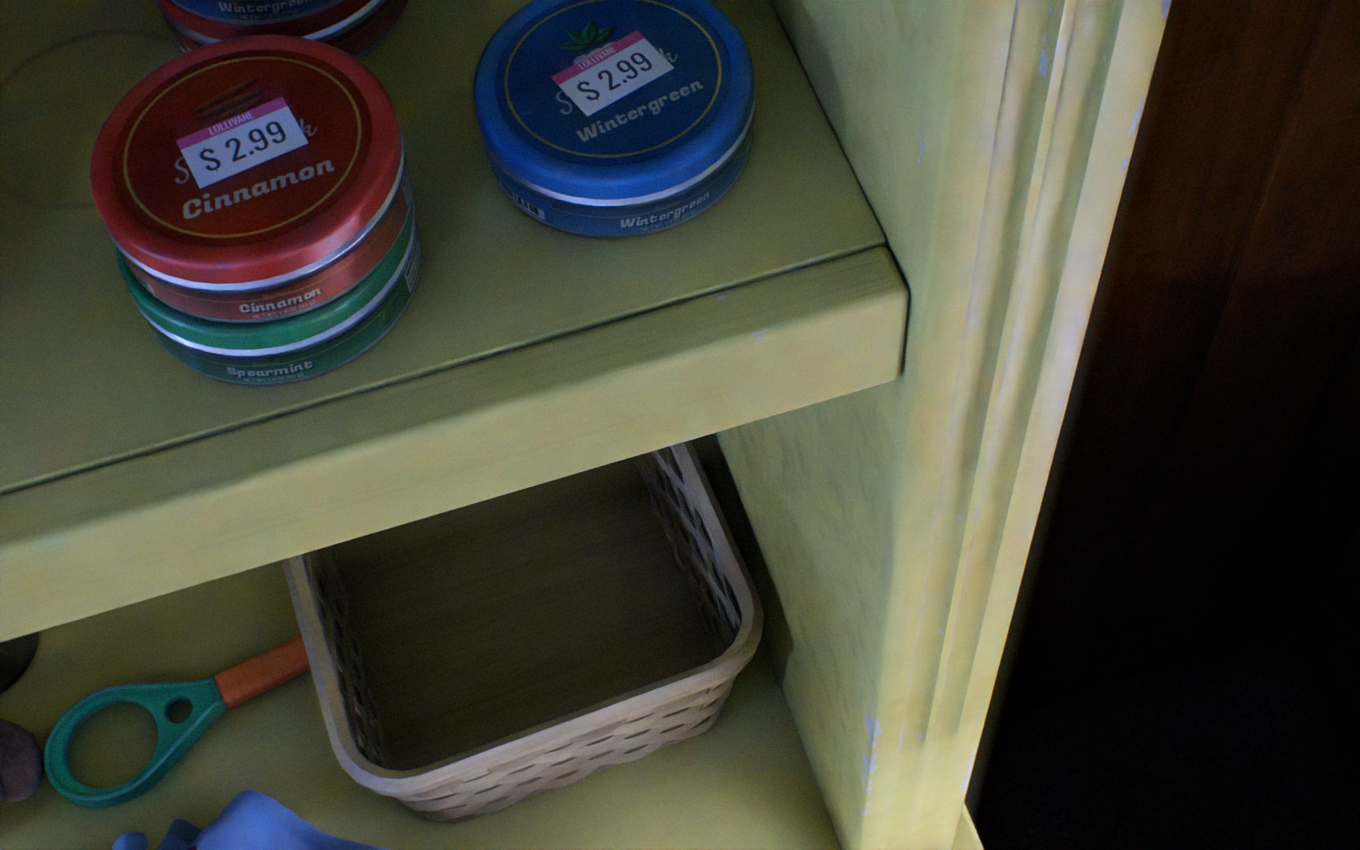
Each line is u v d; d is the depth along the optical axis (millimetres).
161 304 407
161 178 397
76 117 474
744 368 432
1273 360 1337
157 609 908
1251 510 1569
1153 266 1167
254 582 914
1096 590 1609
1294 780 1750
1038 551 1495
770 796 835
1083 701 1808
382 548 916
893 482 506
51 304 439
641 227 437
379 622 892
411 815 839
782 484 693
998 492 525
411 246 424
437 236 445
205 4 451
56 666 893
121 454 413
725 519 811
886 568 548
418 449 417
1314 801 1737
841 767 751
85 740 870
